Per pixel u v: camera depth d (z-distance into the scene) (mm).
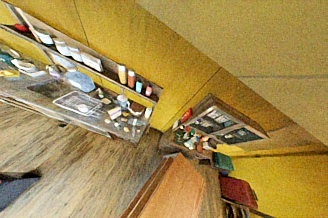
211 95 856
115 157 1493
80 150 1346
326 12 180
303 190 1300
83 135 1470
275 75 456
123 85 881
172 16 481
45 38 730
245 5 244
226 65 661
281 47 299
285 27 240
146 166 1630
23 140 1146
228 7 274
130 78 823
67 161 1214
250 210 1643
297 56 301
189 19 426
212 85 885
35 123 1291
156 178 1160
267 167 1741
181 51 715
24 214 873
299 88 453
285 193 1425
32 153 1117
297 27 227
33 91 946
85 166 1266
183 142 1409
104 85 1304
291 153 1552
